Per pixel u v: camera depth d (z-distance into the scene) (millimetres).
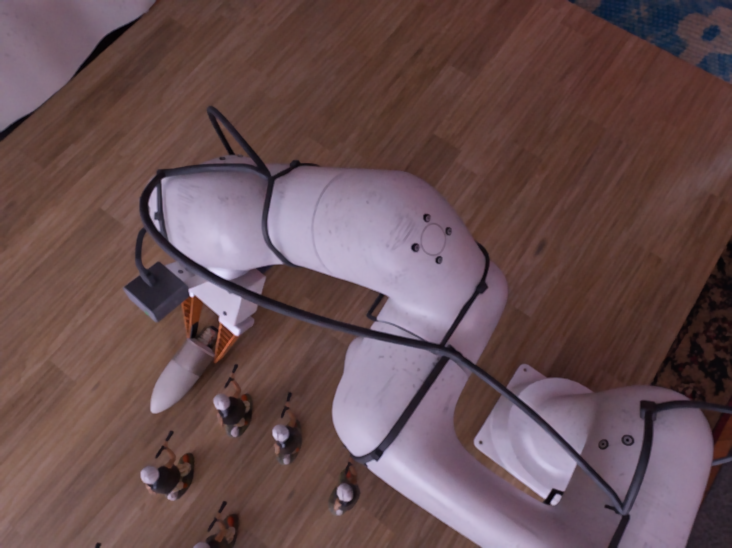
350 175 300
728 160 730
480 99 765
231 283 238
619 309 657
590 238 690
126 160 729
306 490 586
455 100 764
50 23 708
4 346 641
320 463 595
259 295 240
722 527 1202
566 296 663
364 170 303
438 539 570
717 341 1343
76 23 746
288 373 630
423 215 274
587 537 319
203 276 238
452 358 292
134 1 791
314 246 308
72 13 733
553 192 713
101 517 577
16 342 642
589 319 653
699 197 710
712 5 1086
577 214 702
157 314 441
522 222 698
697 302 1378
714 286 1393
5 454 599
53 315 654
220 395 508
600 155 733
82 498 584
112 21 793
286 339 644
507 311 656
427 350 294
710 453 343
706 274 673
